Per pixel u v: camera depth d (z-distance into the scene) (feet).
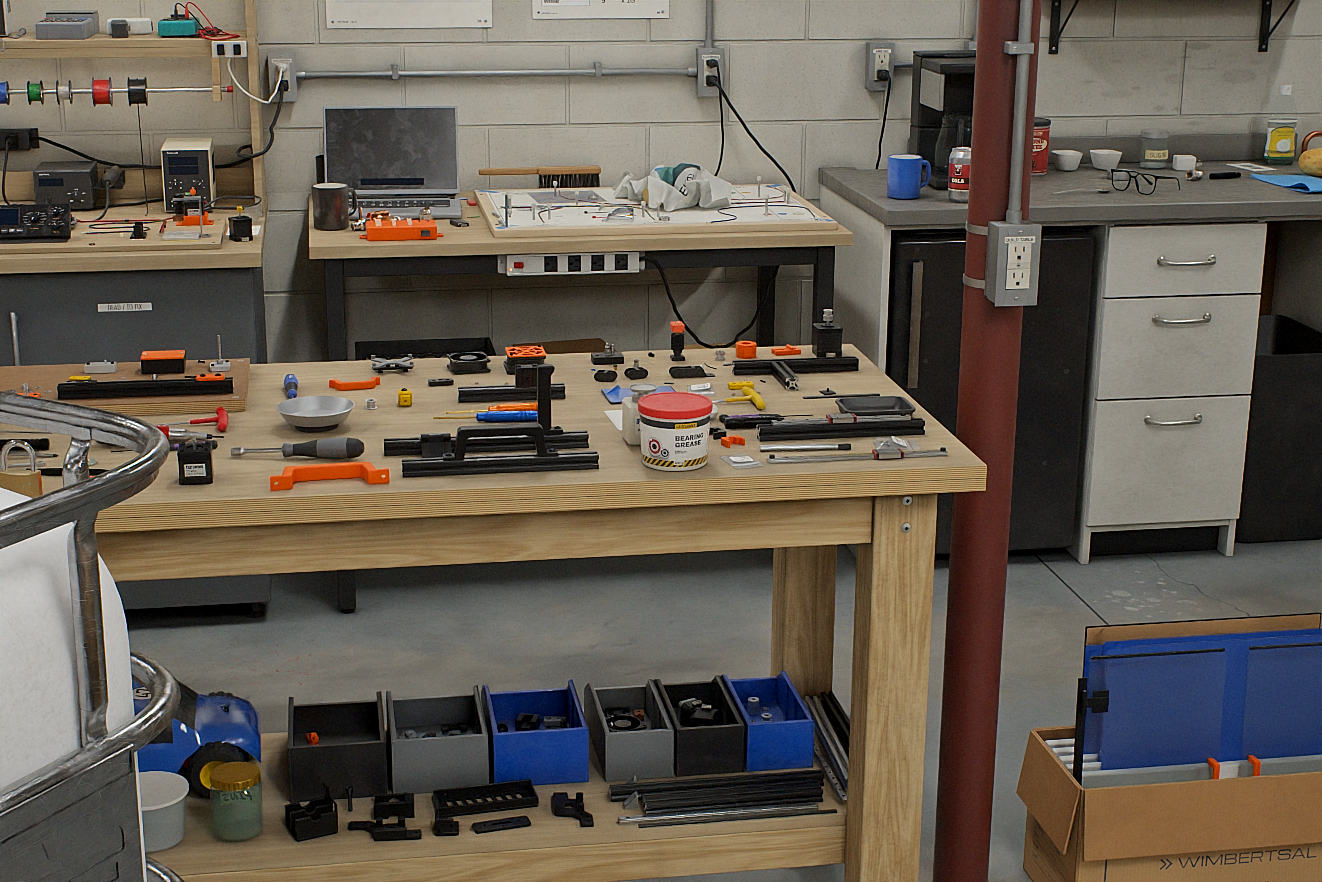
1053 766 10.512
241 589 14.421
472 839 9.337
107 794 5.283
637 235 14.299
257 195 15.024
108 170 15.148
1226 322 15.476
